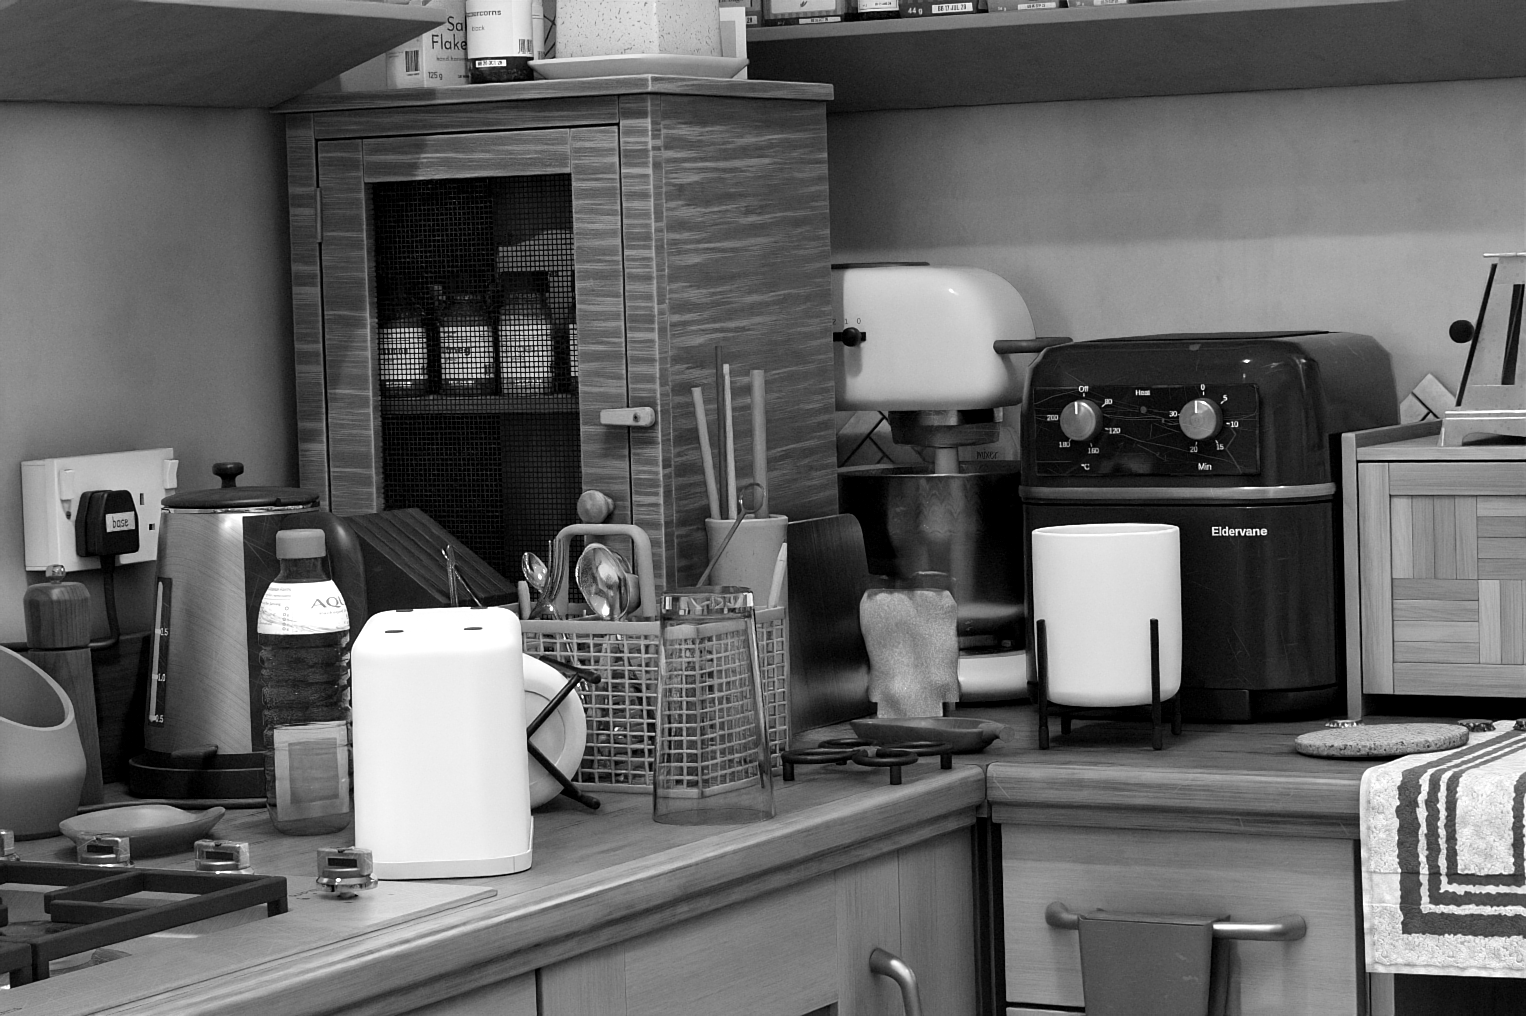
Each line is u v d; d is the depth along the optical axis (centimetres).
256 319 319.1
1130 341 322.1
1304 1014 285.3
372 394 317.5
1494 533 310.0
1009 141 357.5
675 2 309.8
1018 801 293.1
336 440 319.3
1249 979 287.2
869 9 341.8
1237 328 348.2
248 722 286.3
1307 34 328.1
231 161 316.0
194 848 263.6
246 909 236.6
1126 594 298.6
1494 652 310.7
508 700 247.8
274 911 233.9
